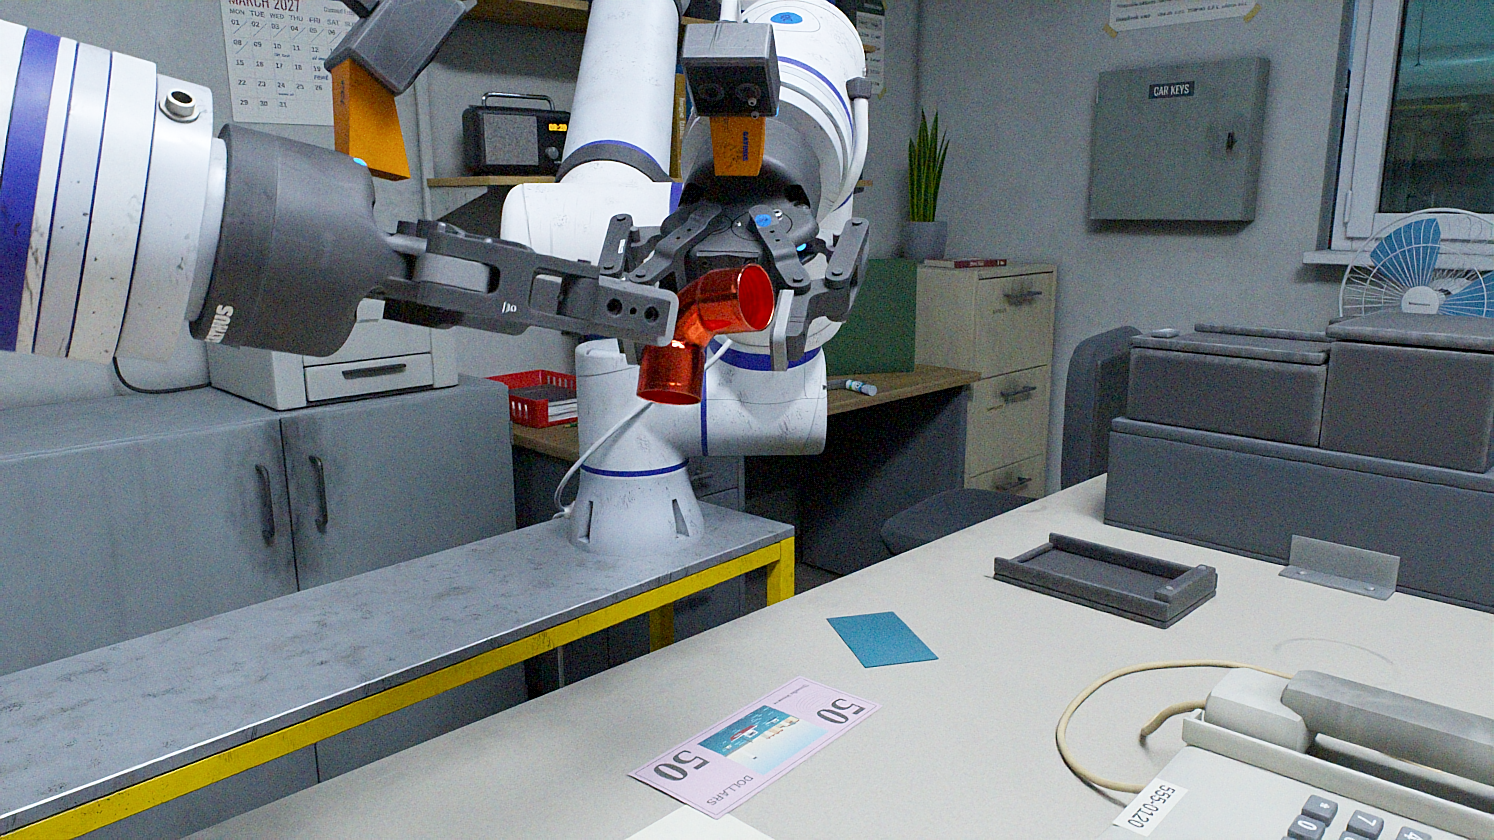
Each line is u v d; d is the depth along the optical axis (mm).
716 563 1440
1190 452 925
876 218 3573
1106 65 3123
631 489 1430
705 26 486
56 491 1583
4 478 1534
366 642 1159
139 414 1839
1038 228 3369
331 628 1198
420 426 1994
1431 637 740
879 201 3570
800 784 560
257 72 2110
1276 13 2769
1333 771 490
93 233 295
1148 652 718
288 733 1009
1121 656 713
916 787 556
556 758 587
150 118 305
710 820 528
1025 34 3296
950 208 3598
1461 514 783
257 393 1896
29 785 880
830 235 530
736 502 2357
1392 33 2587
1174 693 659
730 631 758
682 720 629
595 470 1441
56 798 864
